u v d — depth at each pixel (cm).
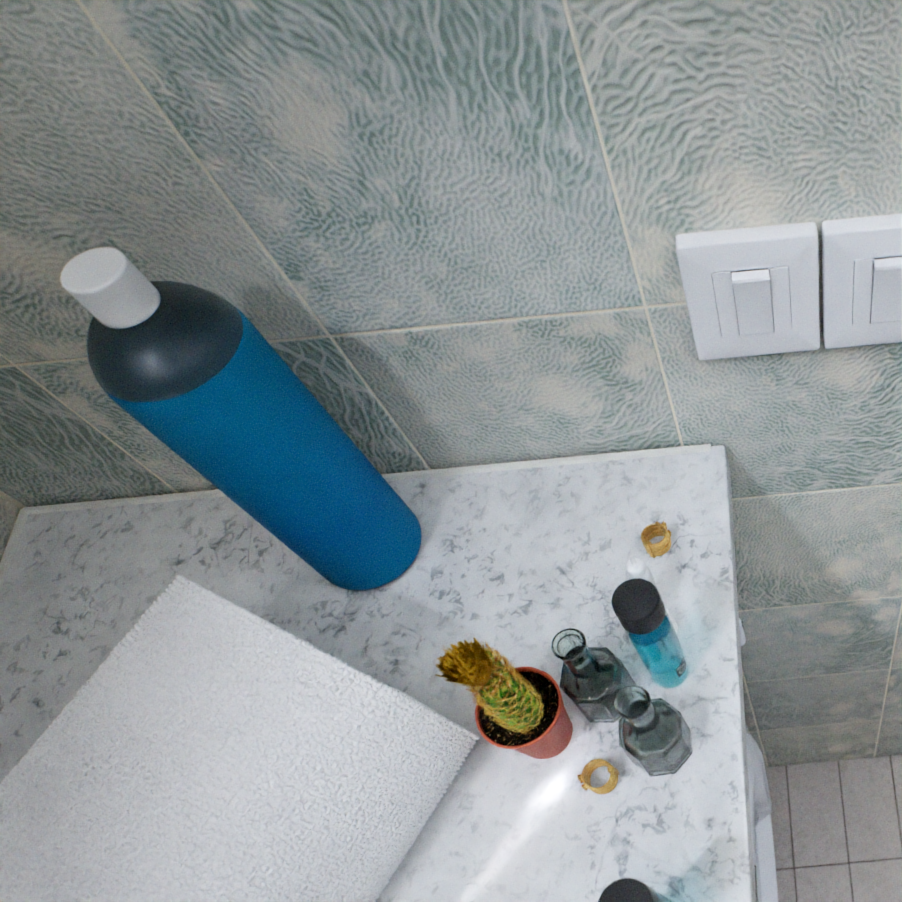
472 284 45.8
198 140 37.4
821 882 134.6
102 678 41.6
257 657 40.3
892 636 95.7
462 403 54.4
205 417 39.7
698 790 49.5
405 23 33.8
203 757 38.7
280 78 35.3
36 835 37.8
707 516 57.7
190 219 40.9
